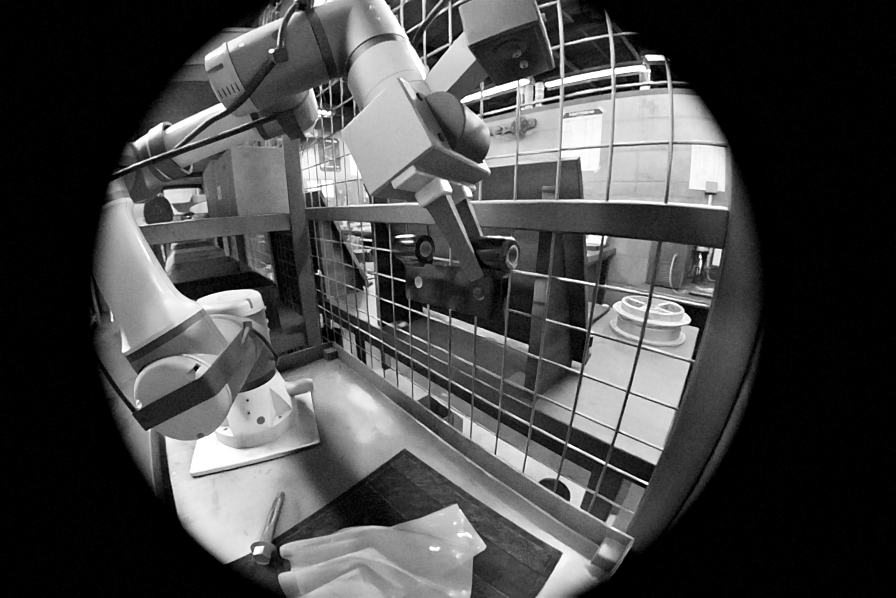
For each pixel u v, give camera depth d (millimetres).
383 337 656
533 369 392
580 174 308
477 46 162
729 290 184
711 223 189
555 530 279
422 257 261
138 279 228
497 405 440
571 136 1998
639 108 1635
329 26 196
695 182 1510
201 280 822
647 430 333
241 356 307
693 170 1502
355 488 334
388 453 394
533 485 307
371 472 363
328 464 373
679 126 1494
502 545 265
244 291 408
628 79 3723
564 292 393
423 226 551
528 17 142
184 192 3784
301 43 196
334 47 207
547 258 346
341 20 197
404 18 3260
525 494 318
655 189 1693
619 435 331
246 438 378
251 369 349
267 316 749
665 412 361
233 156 609
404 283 692
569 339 446
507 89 3336
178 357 238
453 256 542
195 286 814
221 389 250
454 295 245
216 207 920
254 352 348
